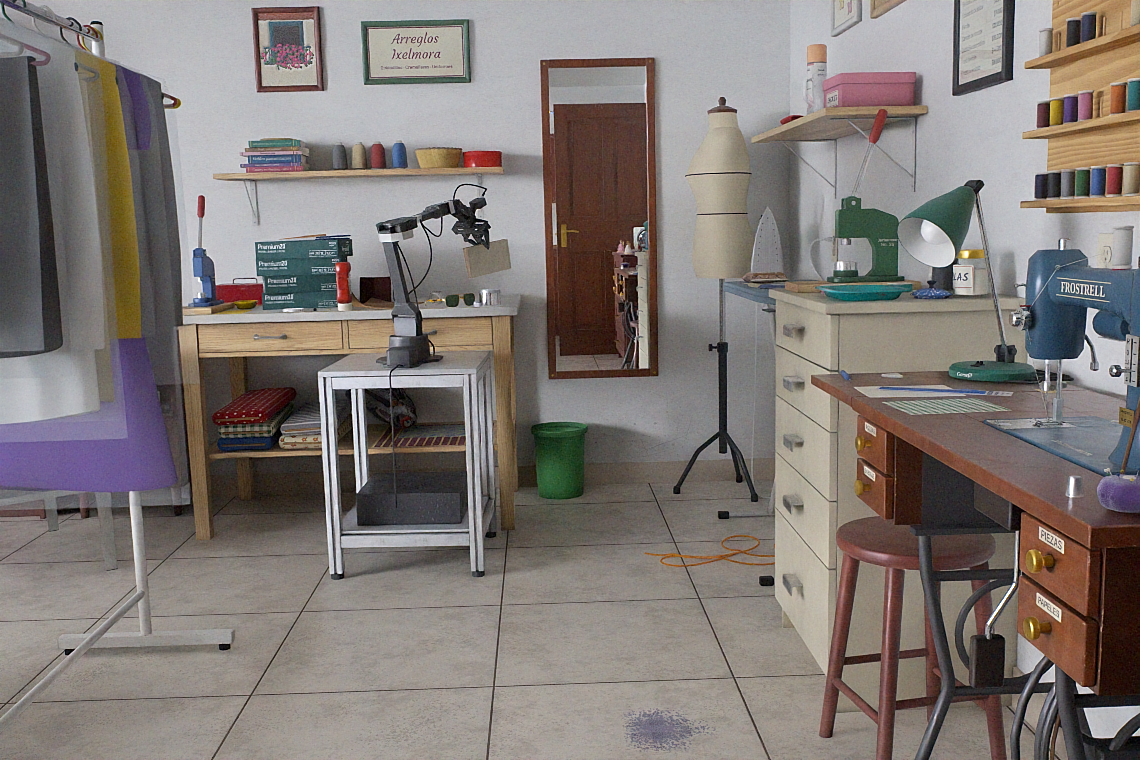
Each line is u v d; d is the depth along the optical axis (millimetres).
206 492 3909
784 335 2752
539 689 2599
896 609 2061
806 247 4239
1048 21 2200
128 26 4314
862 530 2205
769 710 2457
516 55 4378
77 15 4302
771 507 4018
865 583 2396
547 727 2401
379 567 3568
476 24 4356
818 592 2481
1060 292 1573
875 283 2656
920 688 2434
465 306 3890
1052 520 1206
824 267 3982
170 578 3504
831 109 2875
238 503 4455
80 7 4298
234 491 4579
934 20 2823
